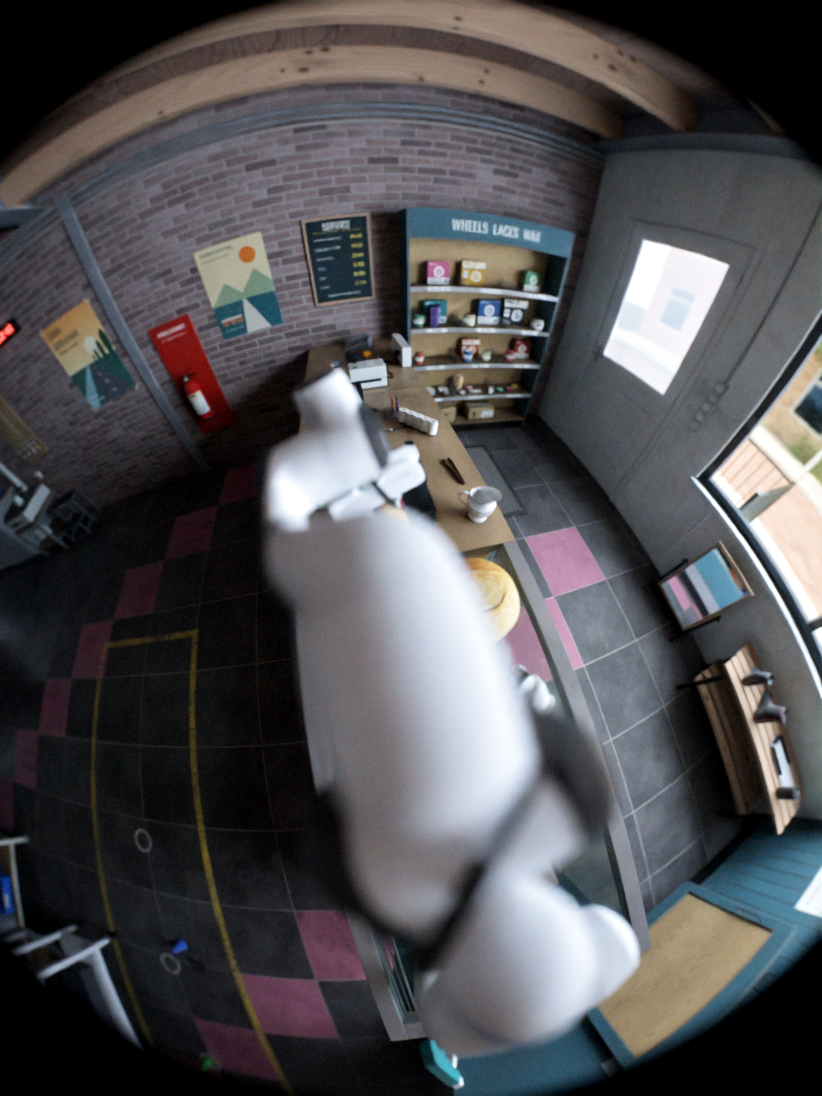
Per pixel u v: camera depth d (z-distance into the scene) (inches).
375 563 5.15
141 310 44.54
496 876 3.51
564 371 89.23
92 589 68.60
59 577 71.03
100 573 72.32
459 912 2.94
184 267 40.98
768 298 18.30
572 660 58.20
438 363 80.54
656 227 30.62
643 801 37.83
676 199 21.42
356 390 35.31
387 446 12.74
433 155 31.61
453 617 4.61
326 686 4.10
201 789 41.74
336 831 4.42
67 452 64.81
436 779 2.95
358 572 5.06
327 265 53.22
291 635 63.14
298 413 92.47
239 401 81.23
